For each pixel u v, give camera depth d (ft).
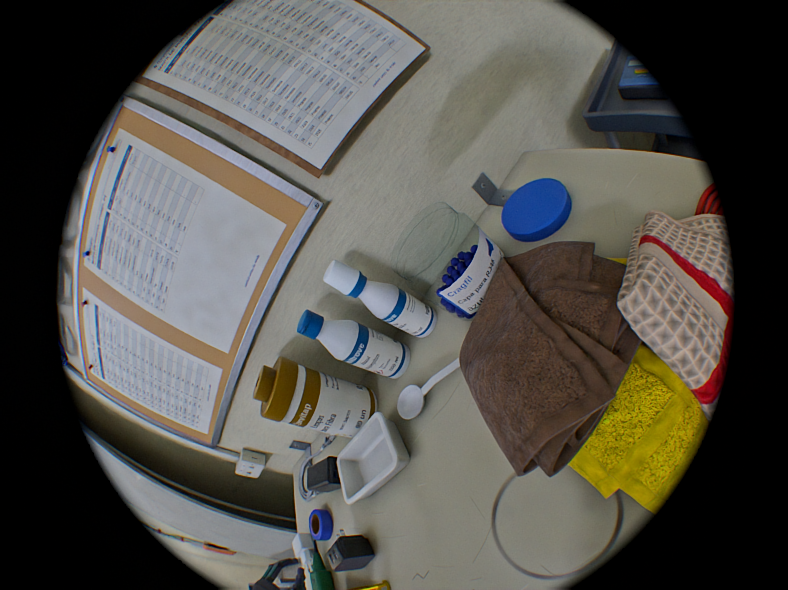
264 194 0.726
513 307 0.512
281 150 0.660
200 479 1.277
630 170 0.460
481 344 0.547
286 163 0.734
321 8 0.421
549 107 0.905
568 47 0.722
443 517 0.502
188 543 2.258
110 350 0.655
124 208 0.505
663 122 0.359
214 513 0.890
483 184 0.984
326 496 0.963
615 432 0.238
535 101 0.873
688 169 0.264
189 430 1.009
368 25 0.508
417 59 0.627
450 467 0.593
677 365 0.172
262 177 0.691
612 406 0.267
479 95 0.805
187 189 0.606
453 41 0.652
